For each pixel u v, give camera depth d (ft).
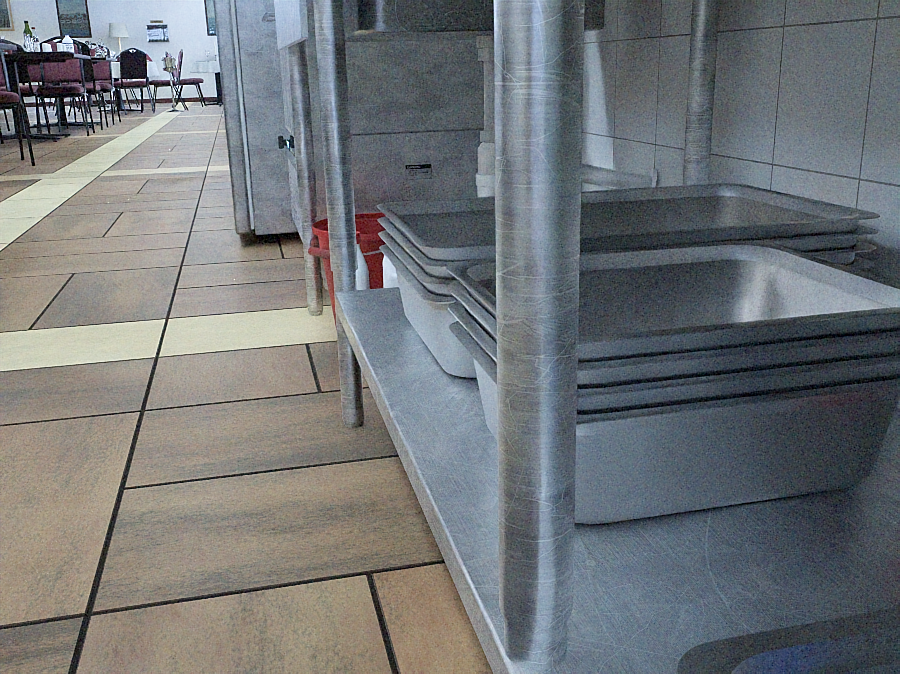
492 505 2.219
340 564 3.370
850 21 3.763
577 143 1.354
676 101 5.312
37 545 3.562
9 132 30.909
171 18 57.844
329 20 4.040
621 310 2.722
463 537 2.071
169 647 2.907
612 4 6.069
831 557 1.950
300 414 4.853
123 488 4.051
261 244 9.670
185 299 7.392
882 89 3.614
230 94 9.107
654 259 2.729
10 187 15.292
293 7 4.464
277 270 8.385
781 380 2.020
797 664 1.341
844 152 3.876
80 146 23.905
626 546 2.015
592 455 1.978
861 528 2.067
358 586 3.223
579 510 2.051
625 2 5.869
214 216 11.643
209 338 6.287
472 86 7.281
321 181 7.212
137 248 9.621
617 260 2.701
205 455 4.362
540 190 1.345
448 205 3.842
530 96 1.307
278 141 8.547
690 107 4.622
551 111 1.312
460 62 7.203
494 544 2.037
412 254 3.026
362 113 7.136
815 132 4.059
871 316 1.980
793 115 4.208
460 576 1.969
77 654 2.895
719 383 1.983
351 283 4.427
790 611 1.763
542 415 1.454
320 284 6.749
